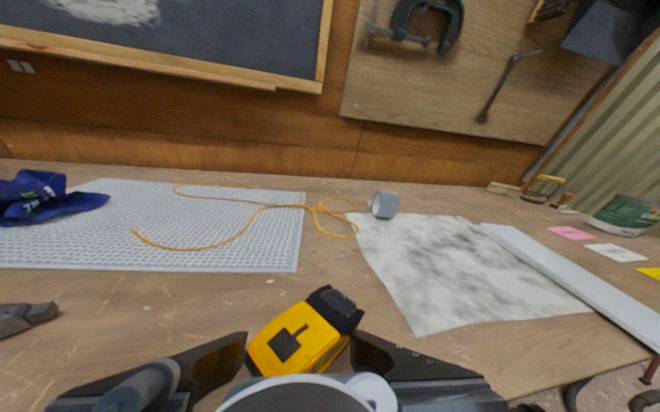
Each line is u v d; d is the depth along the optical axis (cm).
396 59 51.8
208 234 31.3
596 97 69.5
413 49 51.2
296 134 60.0
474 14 49.2
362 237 36.6
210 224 33.9
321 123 59.4
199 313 19.7
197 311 19.9
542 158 82.8
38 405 12.8
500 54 55.8
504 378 17.8
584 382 83.7
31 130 47.8
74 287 20.6
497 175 86.1
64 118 47.6
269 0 41.3
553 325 23.8
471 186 87.2
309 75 50.4
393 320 21.7
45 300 19.0
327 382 6.0
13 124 46.6
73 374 14.4
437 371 9.1
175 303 20.4
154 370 7.1
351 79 52.6
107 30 39.6
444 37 49.4
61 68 42.6
